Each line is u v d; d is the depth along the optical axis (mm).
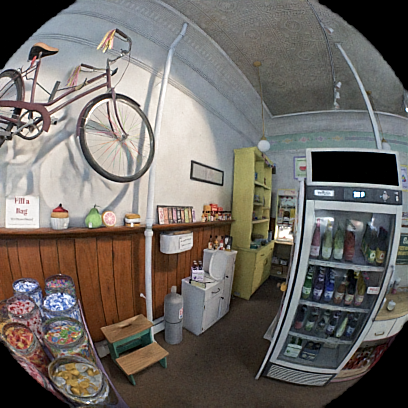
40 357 243
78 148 1046
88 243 1134
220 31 1422
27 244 761
